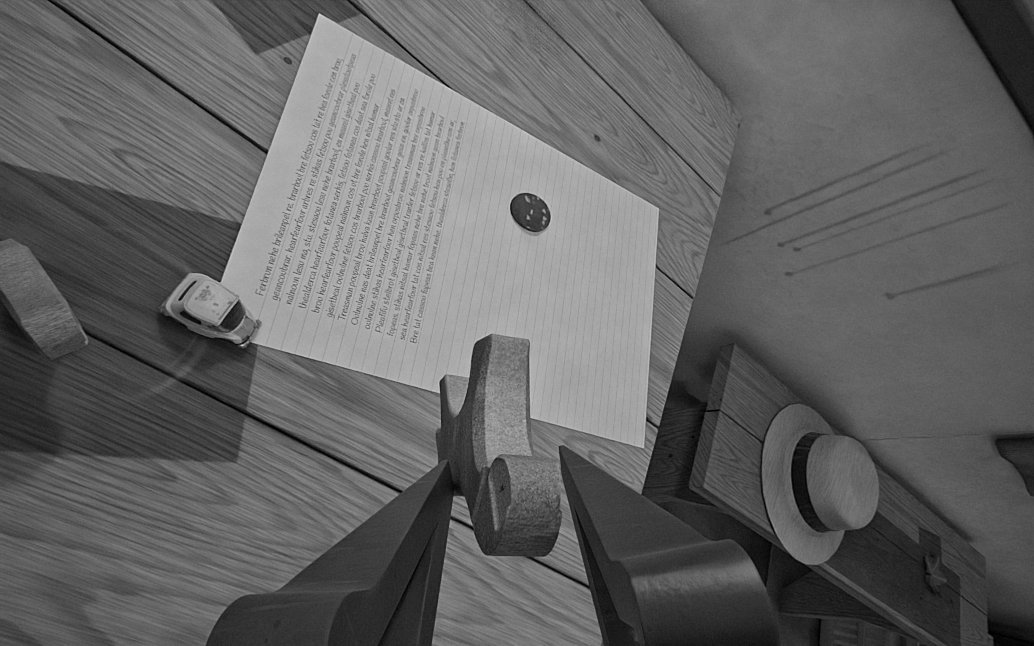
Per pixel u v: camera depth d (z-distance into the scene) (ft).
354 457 1.084
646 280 1.672
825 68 2.055
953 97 1.980
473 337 1.291
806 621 5.581
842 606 4.964
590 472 0.438
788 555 5.653
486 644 1.150
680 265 1.785
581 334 1.479
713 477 3.104
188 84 1.065
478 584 1.169
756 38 2.054
